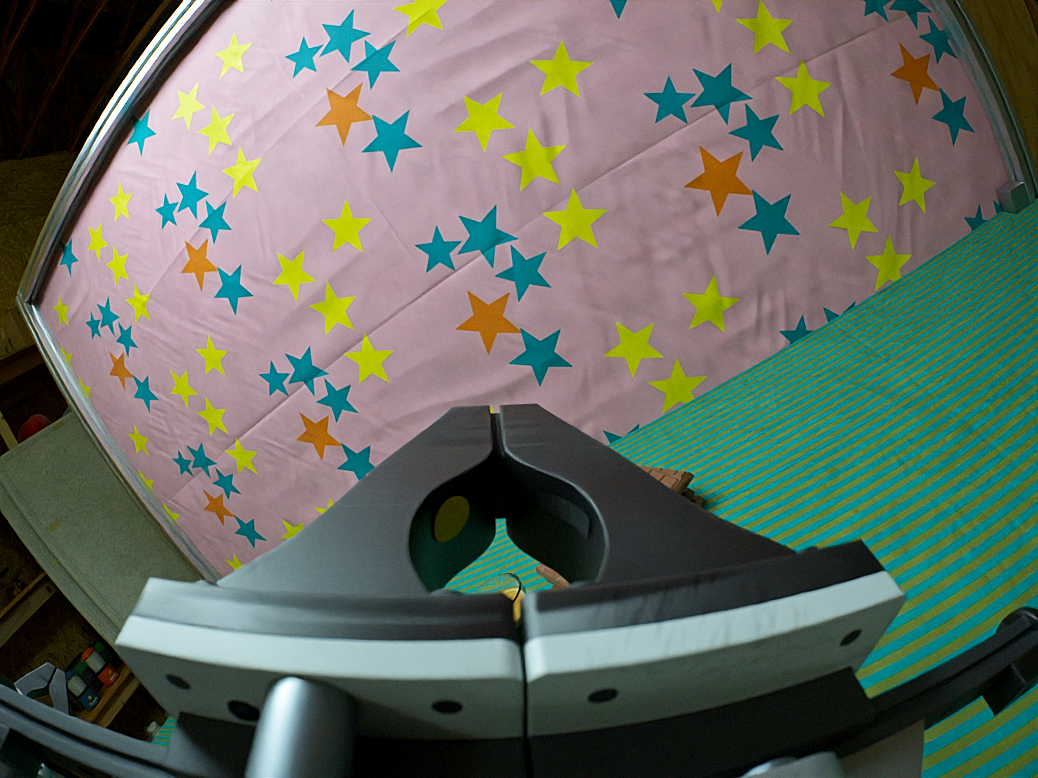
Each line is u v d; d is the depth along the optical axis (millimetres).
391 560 65
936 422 345
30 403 2208
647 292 638
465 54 554
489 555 647
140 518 1973
